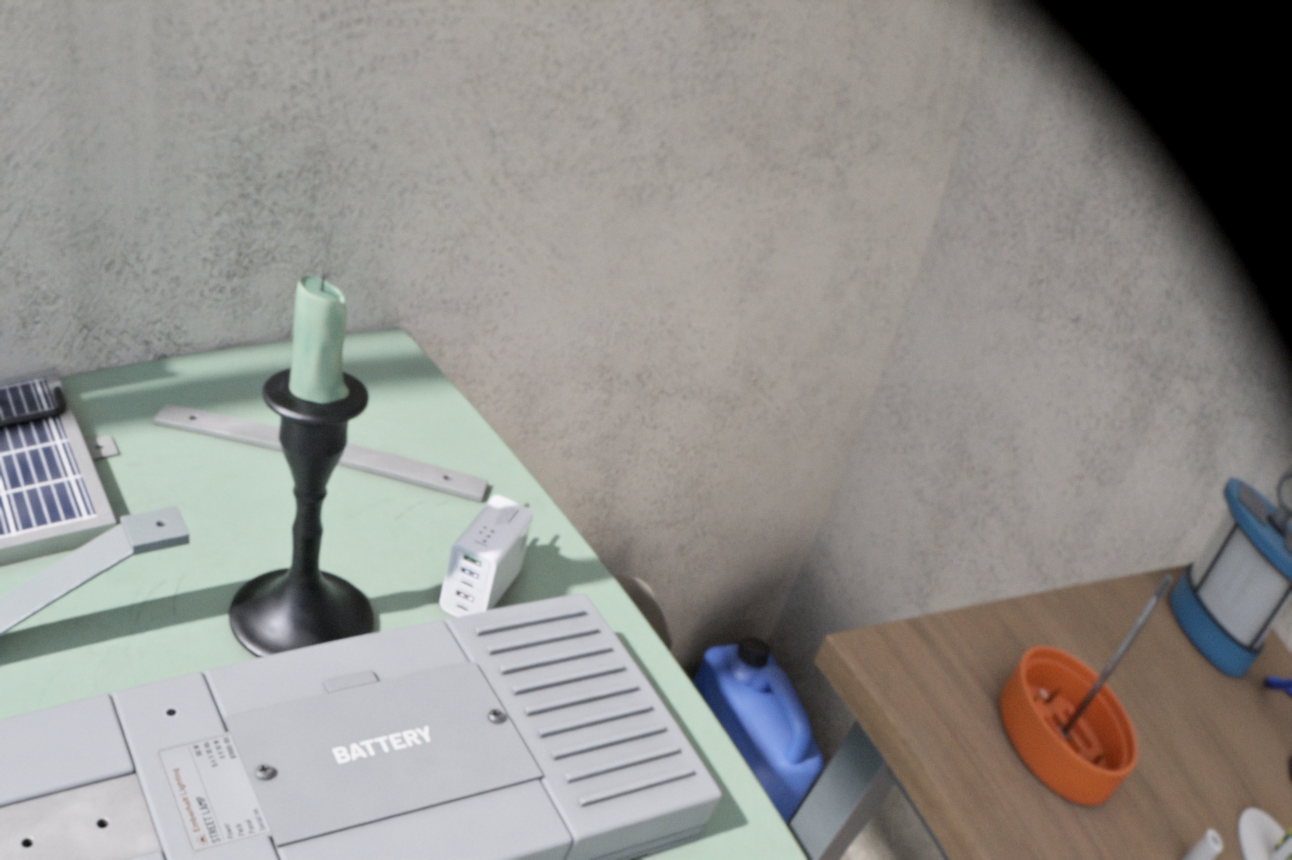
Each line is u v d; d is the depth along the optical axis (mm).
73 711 593
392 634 625
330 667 610
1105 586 613
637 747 578
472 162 790
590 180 824
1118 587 615
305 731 580
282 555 733
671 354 1032
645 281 939
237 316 879
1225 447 625
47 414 804
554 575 725
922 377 1047
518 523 665
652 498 1223
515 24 671
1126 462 774
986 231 833
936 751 511
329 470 578
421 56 690
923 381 1048
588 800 552
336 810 551
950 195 859
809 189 857
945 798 493
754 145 804
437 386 864
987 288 875
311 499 600
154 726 586
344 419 534
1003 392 922
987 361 927
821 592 1399
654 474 1188
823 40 690
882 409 1142
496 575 660
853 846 1474
